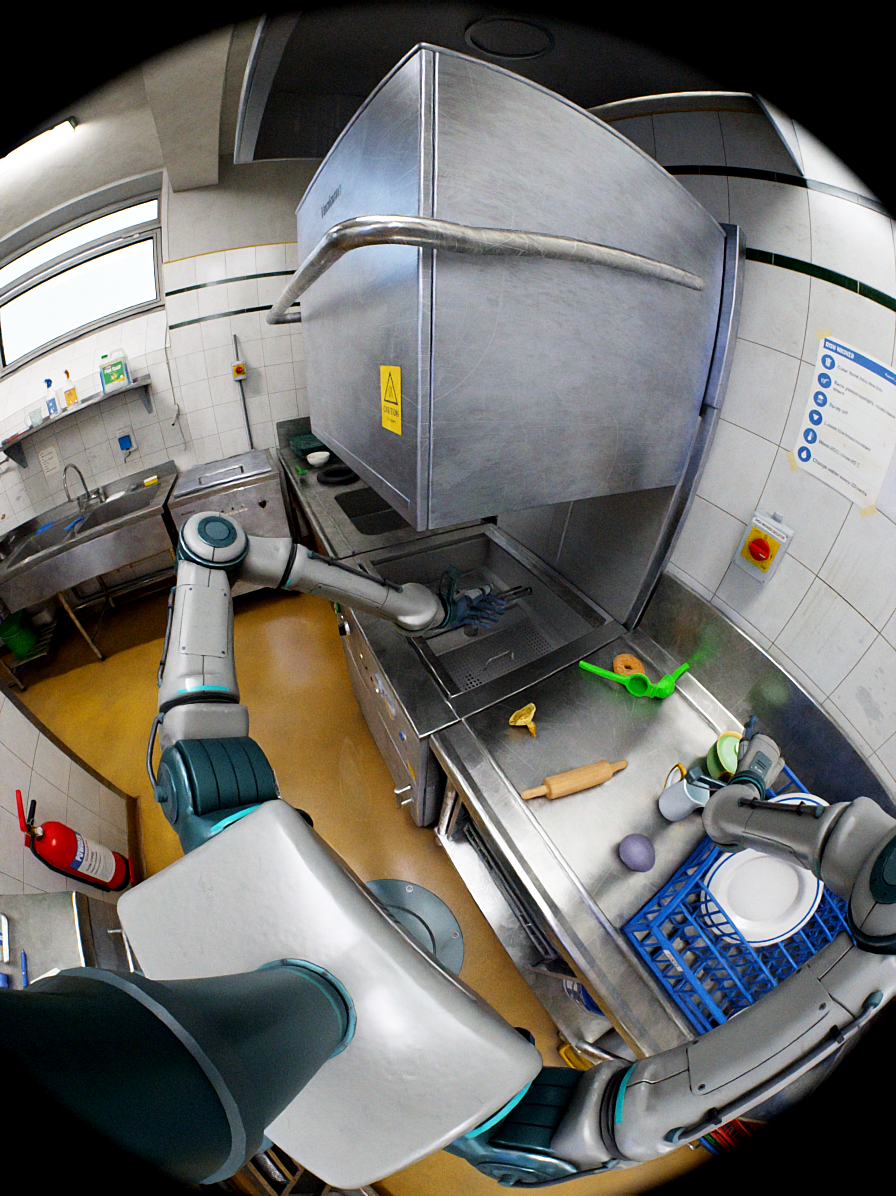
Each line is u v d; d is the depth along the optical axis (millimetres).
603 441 462
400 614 568
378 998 121
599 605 1024
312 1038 67
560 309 301
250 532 1963
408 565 1241
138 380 1540
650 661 810
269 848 185
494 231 188
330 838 1253
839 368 240
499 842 519
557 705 737
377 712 1098
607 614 969
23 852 448
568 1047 569
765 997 55
